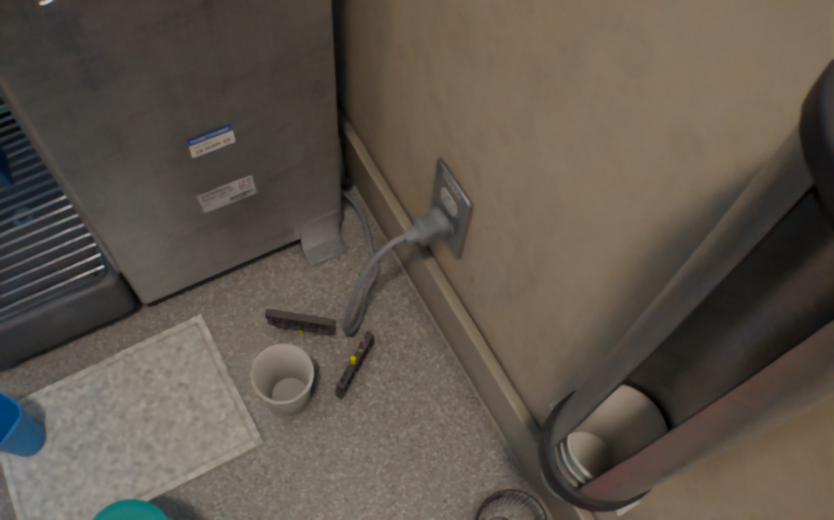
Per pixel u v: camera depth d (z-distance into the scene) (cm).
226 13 57.0
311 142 78.4
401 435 85.9
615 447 52.9
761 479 42.3
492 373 80.3
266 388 84.4
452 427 86.8
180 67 59.3
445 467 84.2
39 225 90.2
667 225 41.6
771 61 29.3
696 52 33.4
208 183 74.9
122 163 65.3
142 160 66.5
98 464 80.7
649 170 41.1
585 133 45.8
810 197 26.6
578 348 60.3
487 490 83.0
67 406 84.0
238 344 90.4
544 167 52.9
